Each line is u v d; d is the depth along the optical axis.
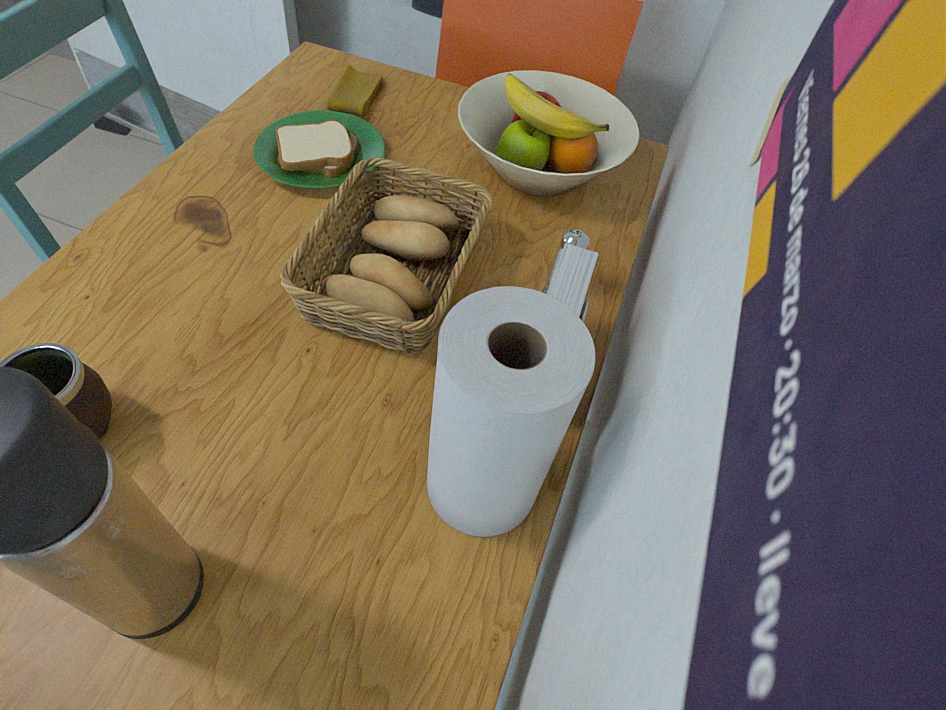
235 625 0.513
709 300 0.346
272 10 1.440
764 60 0.458
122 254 0.751
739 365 0.239
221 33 1.577
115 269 0.736
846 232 0.179
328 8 1.611
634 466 0.392
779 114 0.331
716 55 0.967
